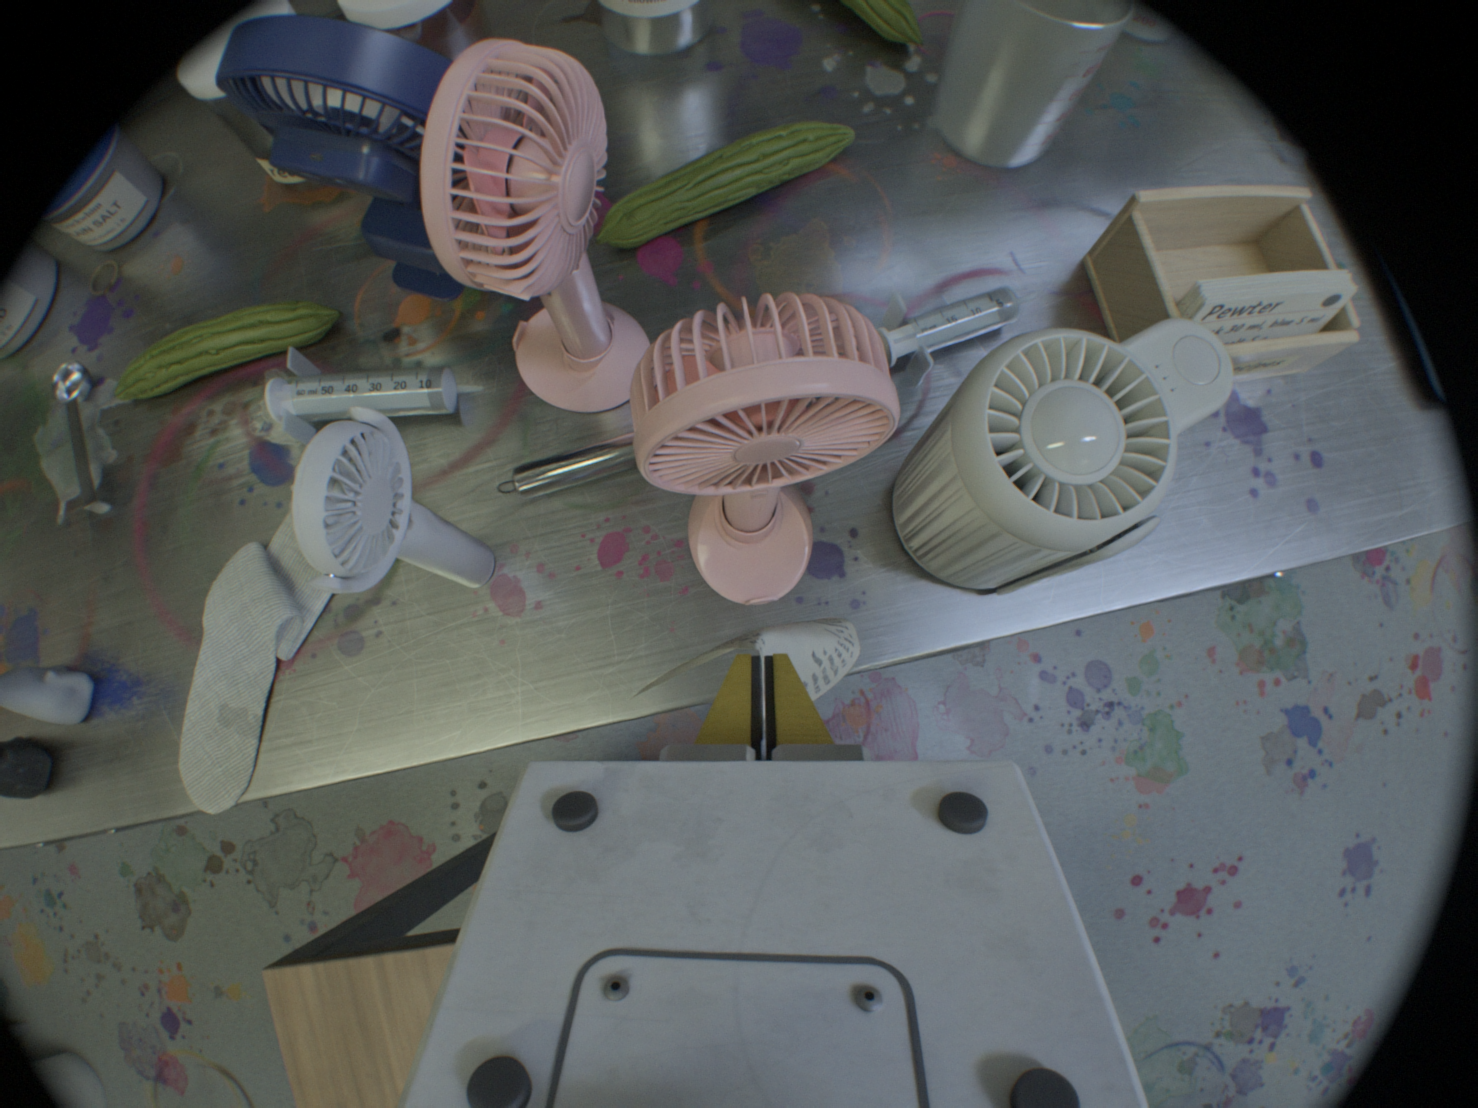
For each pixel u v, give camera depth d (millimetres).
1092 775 1288
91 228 439
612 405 444
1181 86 445
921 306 443
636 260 454
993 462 288
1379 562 1280
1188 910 1260
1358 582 1281
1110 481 293
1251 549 422
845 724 1316
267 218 471
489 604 444
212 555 456
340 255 465
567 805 90
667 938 75
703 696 434
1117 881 1272
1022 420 294
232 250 471
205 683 446
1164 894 1266
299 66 258
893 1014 66
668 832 87
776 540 431
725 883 80
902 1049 63
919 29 435
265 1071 1326
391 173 327
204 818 1365
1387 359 425
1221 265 427
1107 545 322
